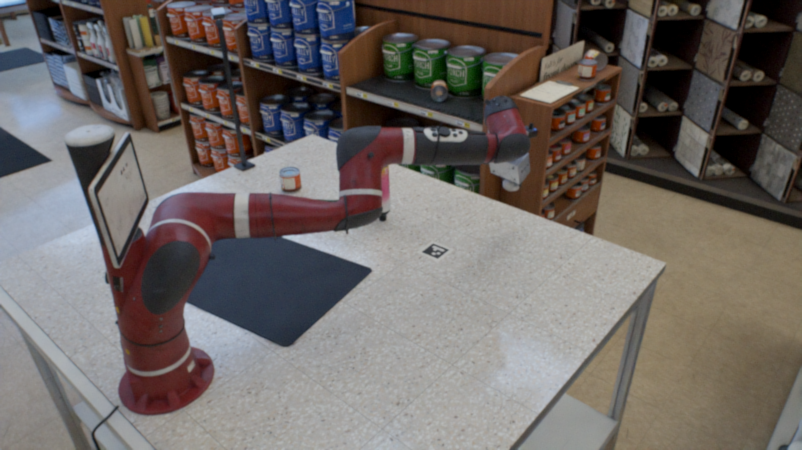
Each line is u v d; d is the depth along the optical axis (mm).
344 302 1596
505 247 1807
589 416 2054
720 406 2373
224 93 3595
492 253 1781
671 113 3894
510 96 2374
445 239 1852
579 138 2660
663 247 3348
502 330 1489
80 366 1408
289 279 1682
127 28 4574
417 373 1370
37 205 3910
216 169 4020
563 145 2537
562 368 1374
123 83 4764
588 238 1841
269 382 1354
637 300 1601
